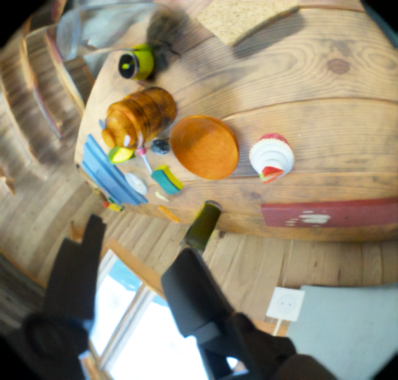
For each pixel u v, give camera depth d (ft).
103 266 2.534
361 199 0.559
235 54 0.406
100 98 0.872
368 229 0.638
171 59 0.510
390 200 0.369
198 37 0.379
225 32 0.286
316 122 0.471
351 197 0.603
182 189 1.416
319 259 0.981
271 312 0.813
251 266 1.309
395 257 0.379
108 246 2.704
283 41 0.275
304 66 0.319
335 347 0.277
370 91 0.195
